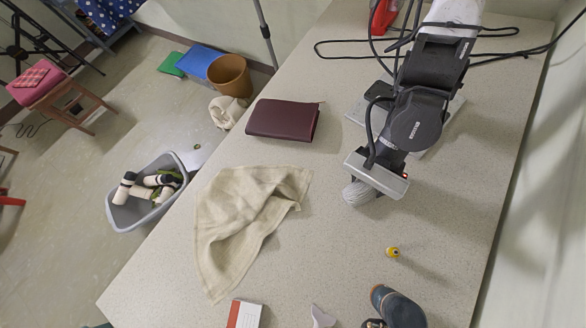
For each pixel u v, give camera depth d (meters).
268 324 0.399
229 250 0.465
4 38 1.833
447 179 0.454
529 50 0.544
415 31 0.296
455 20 0.258
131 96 1.897
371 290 0.386
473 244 0.398
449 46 0.275
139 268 0.483
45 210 1.528
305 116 0.534
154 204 1.373
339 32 0.699
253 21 1.334
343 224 0.450
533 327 0.275
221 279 0.436
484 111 0.503
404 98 0.289
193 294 0.441
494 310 0.343
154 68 2.012
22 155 1.806
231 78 1.700
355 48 0.657
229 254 0.462
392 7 0.646
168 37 2.133
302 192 0.493
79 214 1.467
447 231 0.414
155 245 0.499
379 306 0.305
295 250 0.444
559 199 0.327
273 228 0.469
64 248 1.377
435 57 0.275
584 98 0.376
